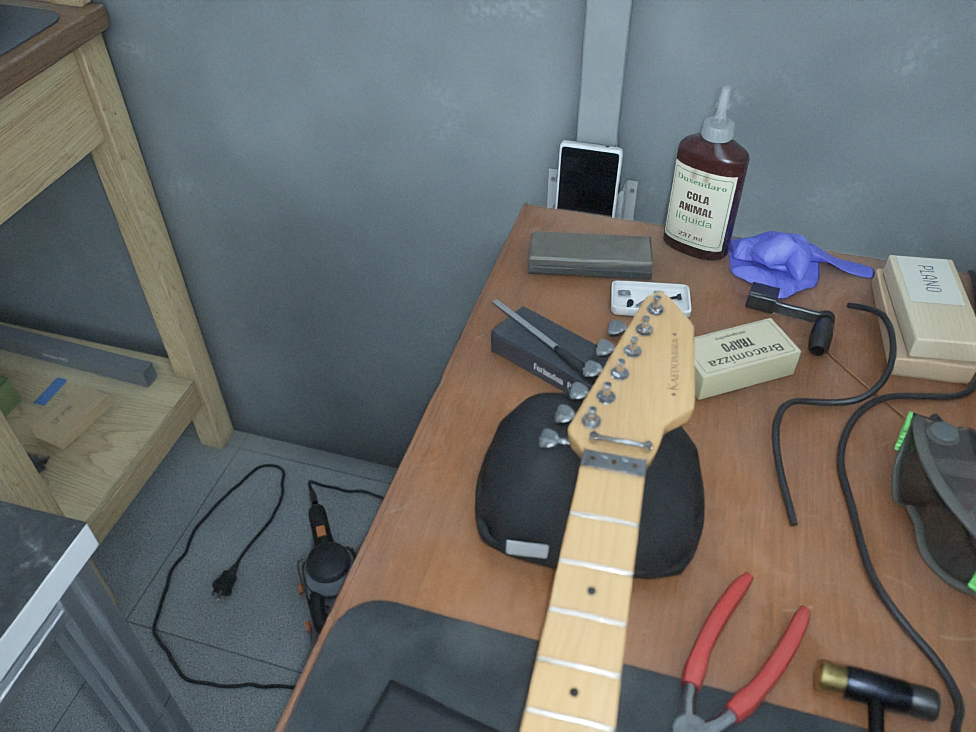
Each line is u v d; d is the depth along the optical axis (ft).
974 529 1.874
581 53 3.234
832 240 3.463
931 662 1.873
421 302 4.383
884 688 1.761
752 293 2.720
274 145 3.964
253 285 4.669
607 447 1.889
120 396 5.045
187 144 4.115
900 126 3.074
